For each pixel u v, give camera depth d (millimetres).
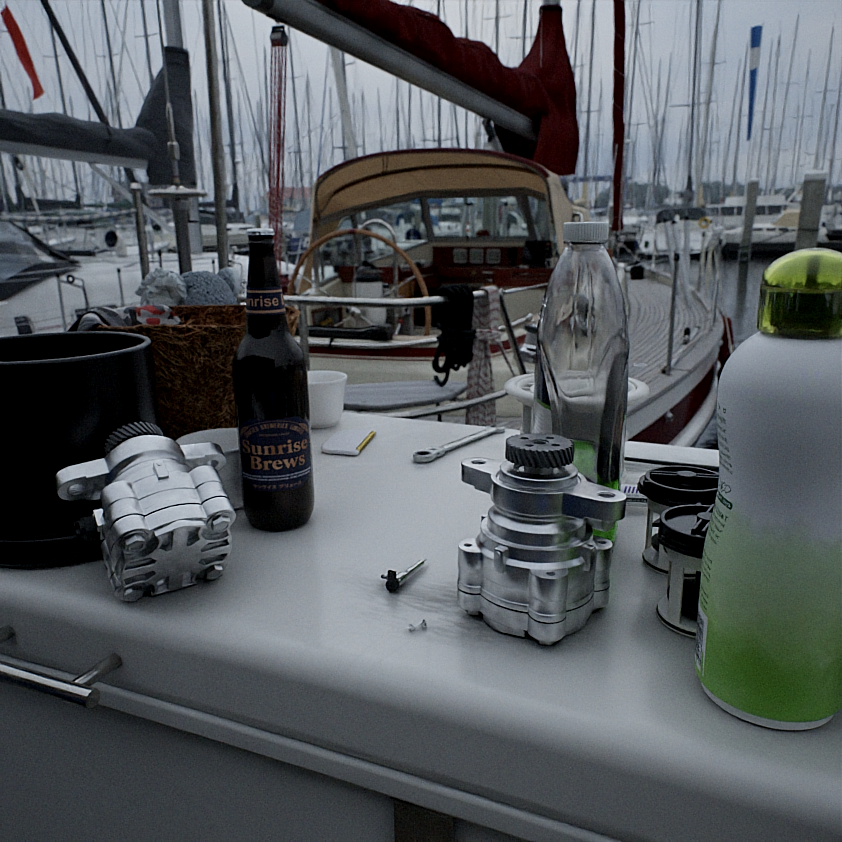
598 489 456
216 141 2104
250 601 519
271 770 505
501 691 418
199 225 9895
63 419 549
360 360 3471
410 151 4810
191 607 513
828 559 358
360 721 444
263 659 467
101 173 8470
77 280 7087
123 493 493
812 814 350
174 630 496
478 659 447
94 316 738
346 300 2131
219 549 525
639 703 406
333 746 460
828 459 345
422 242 6249
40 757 606
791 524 357
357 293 4407
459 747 419
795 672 371
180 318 850
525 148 7675
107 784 580
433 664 443
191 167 9433
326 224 5625
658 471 555
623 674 432
